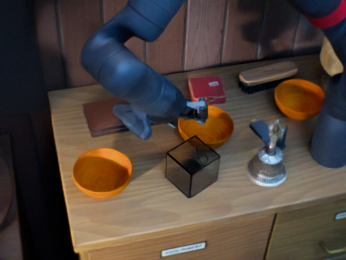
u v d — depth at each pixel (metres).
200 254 1.258
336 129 1.185
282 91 1.391
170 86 1.032
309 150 1.299
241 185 1.221
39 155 1.563
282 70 1.438
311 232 1.317
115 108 1.064
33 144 1.529
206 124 1.326
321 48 1.557
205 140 1.301
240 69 1.497
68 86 1.426
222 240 1.241
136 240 1.138
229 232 1.227
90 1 1.278
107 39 0.897
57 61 1.366
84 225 1.136
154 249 1.199
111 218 1.150
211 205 1.181
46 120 1.483
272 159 1.193
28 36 1.293
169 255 1.225
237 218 1.175
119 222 1.144
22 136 1.500
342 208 1.280
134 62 0.879
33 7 1.246
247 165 1.248
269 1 1.403
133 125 1.040
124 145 1.293
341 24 1.079
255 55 1.513
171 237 1.184
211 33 1.426
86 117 1.323
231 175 1.240
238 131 1.336
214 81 1.422
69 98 1.398
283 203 1.190
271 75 1.423
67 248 1.886
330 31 1.089
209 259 1.282
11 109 1.423
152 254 1.210
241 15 1.411
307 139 1.324
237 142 1.311
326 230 1.329
